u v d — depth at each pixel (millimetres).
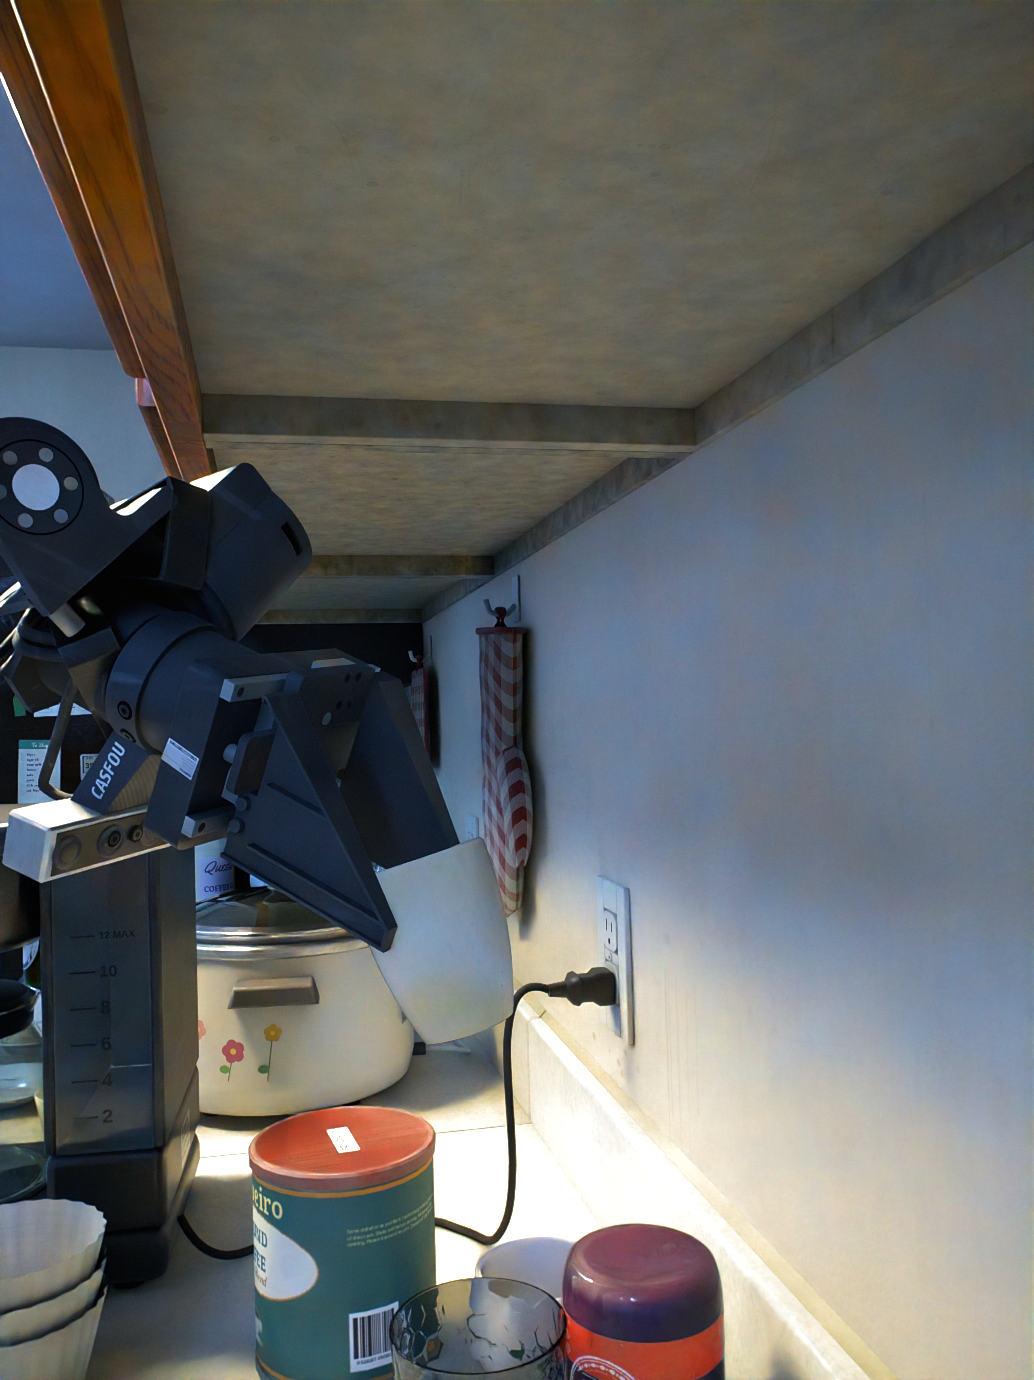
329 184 368
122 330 511
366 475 814
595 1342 514
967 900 419
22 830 468
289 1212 647
